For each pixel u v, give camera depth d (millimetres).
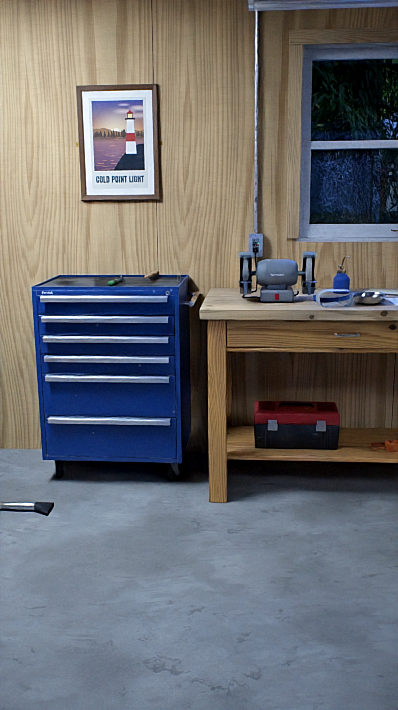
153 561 2768
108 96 3502
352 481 3495
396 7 3315
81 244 3692
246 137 3503
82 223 3666
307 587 2576
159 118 3517
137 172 3573
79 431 3424
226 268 3657
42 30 3469
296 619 2387
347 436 3535
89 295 3269
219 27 3399
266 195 3558
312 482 3488
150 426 3388
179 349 3290
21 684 2089
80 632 2330
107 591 2565
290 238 3582
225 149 3524
